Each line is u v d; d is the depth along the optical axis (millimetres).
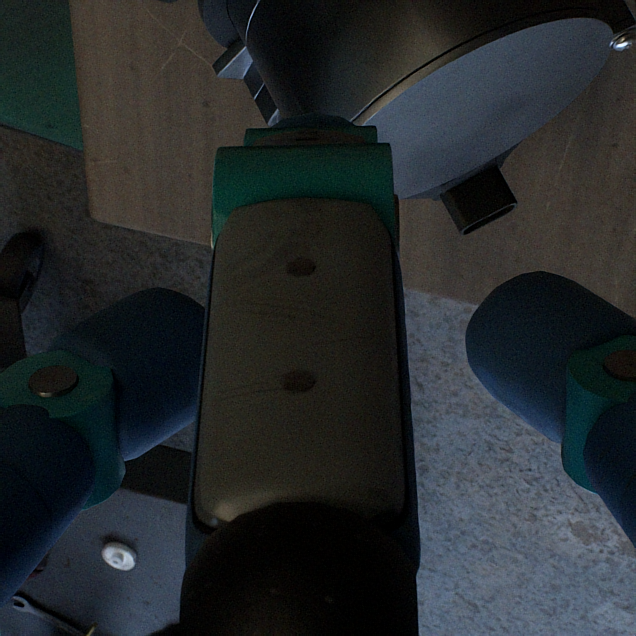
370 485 97
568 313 176
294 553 91
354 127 155
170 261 1622
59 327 1743
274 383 103
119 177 476
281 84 308
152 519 1422
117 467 174
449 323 1559
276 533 92
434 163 331
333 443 99
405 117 297
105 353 173
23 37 864
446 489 1723
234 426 101
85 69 452
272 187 123
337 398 102
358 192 122
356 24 289
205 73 440
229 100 443
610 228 432
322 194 122
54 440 163
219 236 121
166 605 1506
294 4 297
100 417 168
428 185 343
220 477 98
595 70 325
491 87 304
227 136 452
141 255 1629
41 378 170
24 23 857
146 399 174
